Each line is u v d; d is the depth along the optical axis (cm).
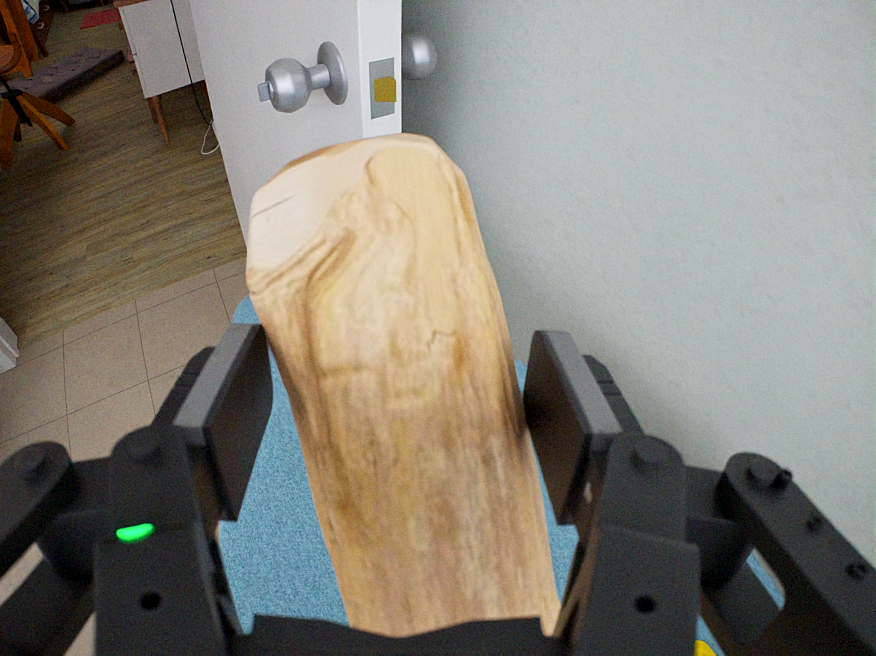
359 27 36.1
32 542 5.2
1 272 165.4
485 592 9.2
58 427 126.0
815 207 24.7
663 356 42.5
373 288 9.5
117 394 134.9
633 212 39.5
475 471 9.6
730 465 7.1
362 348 9.5
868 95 19.5
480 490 9.6
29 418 126.7
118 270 166.8
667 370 42.7
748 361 33.9
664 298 40.0
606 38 33.7
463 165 61.4
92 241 177.0
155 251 173.3
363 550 9.5
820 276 26.0
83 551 6.2
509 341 11.4
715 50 26.2
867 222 21.9
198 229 181.1
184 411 7.6
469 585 9.2
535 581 10.0
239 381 8.9
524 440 11.0
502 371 10.7
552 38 38.7
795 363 29.9
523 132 48.2
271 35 54.8
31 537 5.2
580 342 53.5
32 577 6.2
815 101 21.9
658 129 33.5
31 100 215.4
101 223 184.0
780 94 23.7
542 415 10.3
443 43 53.8
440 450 9.4
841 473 28.2
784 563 5.5
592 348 51.9
